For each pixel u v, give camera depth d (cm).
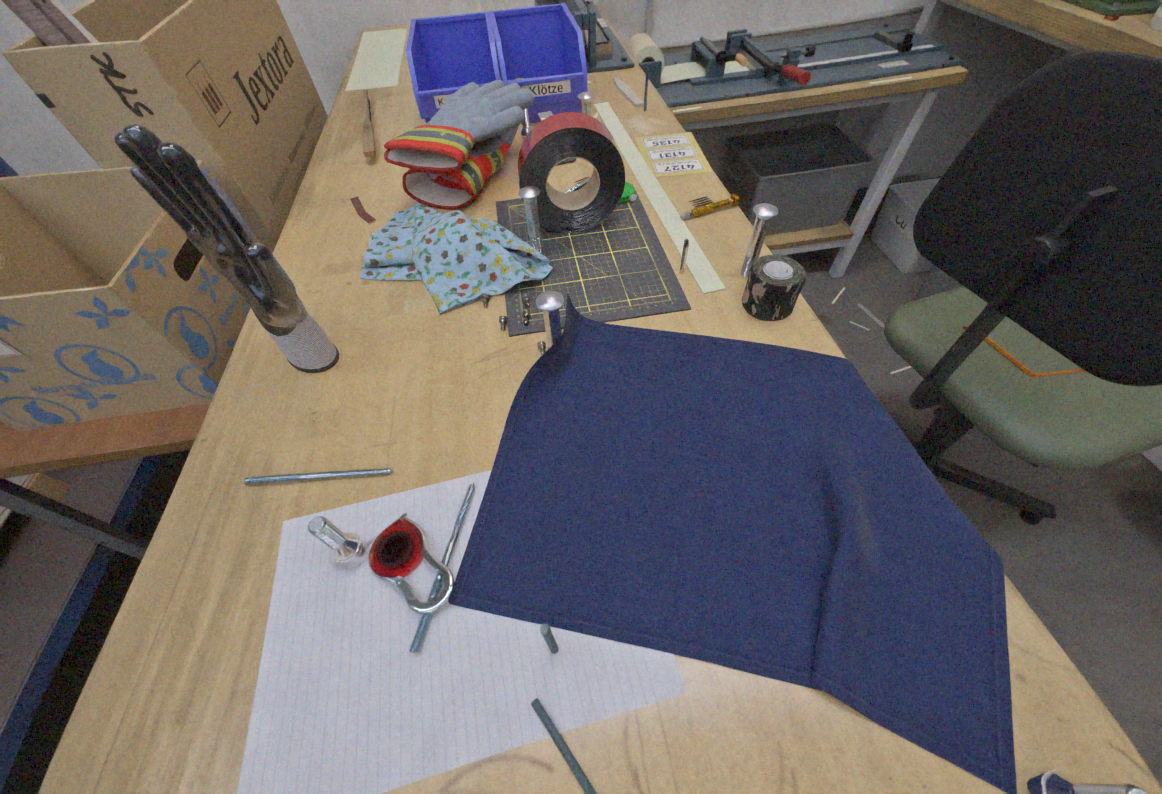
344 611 36.2
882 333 166.3
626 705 31.5
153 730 32.3
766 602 35.0
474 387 49.5
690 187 72.3
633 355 51.1
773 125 178.5
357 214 72.2
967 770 28.8
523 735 30.8
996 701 30.8
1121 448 79.1
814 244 171.9
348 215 72.2
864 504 38.4
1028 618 33.8
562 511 40.2
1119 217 58.1
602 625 34.5
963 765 28.9
